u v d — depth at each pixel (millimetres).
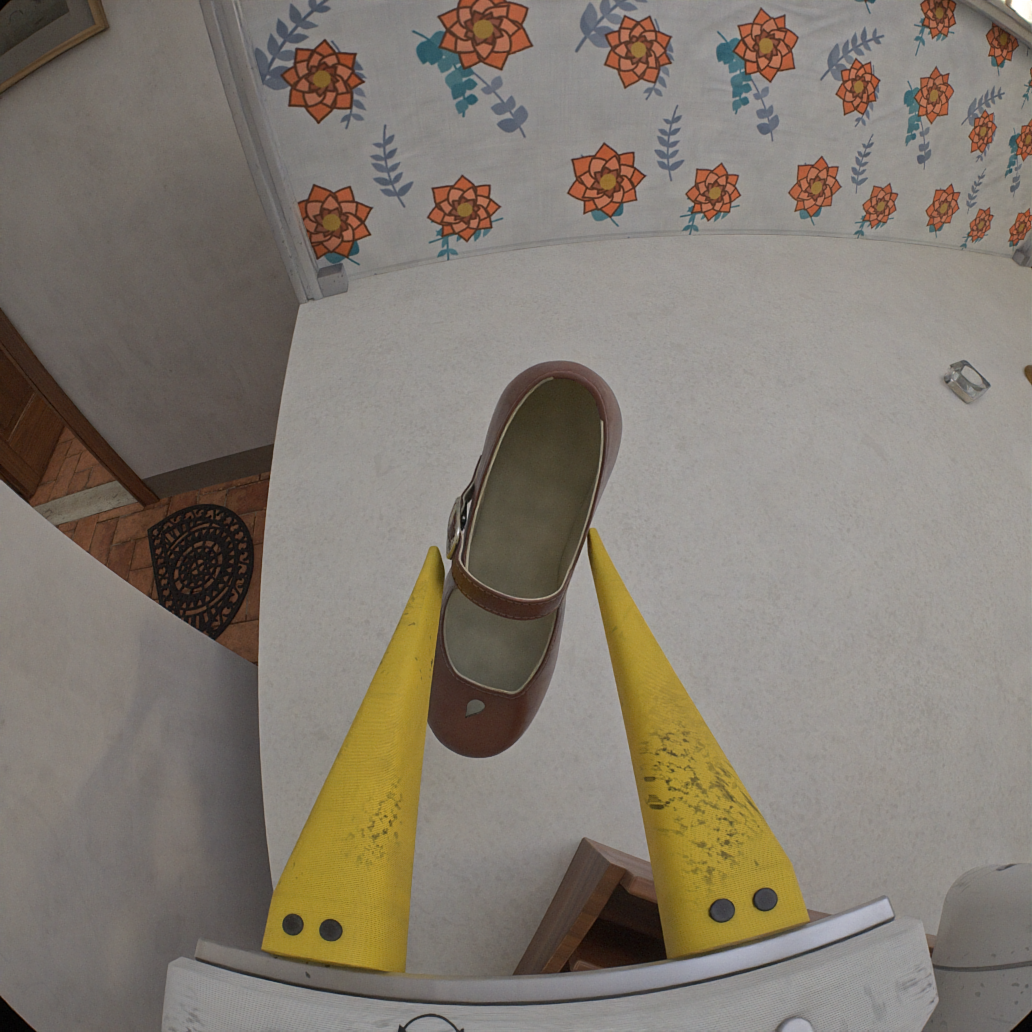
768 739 315
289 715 339
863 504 428
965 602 357
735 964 57
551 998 57
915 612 358
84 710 266
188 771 371
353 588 402
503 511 194
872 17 412
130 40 496
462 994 59
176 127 689
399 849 85
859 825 267
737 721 325
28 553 247
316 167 539
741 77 520
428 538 428
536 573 202
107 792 258
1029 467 446
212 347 1166
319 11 369
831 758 300
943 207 729
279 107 455
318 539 431
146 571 1399
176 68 588
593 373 151
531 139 577
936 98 519
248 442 1486
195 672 438
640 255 706
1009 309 682
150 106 627
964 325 627
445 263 708
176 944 246
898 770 285
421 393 535
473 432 497
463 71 479
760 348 567
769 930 56
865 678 332
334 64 431
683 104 556
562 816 296
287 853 278
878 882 238
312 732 332
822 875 250
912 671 329
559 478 190
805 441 476
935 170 652
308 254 612
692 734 94
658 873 76
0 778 167
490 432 165
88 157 647
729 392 520
